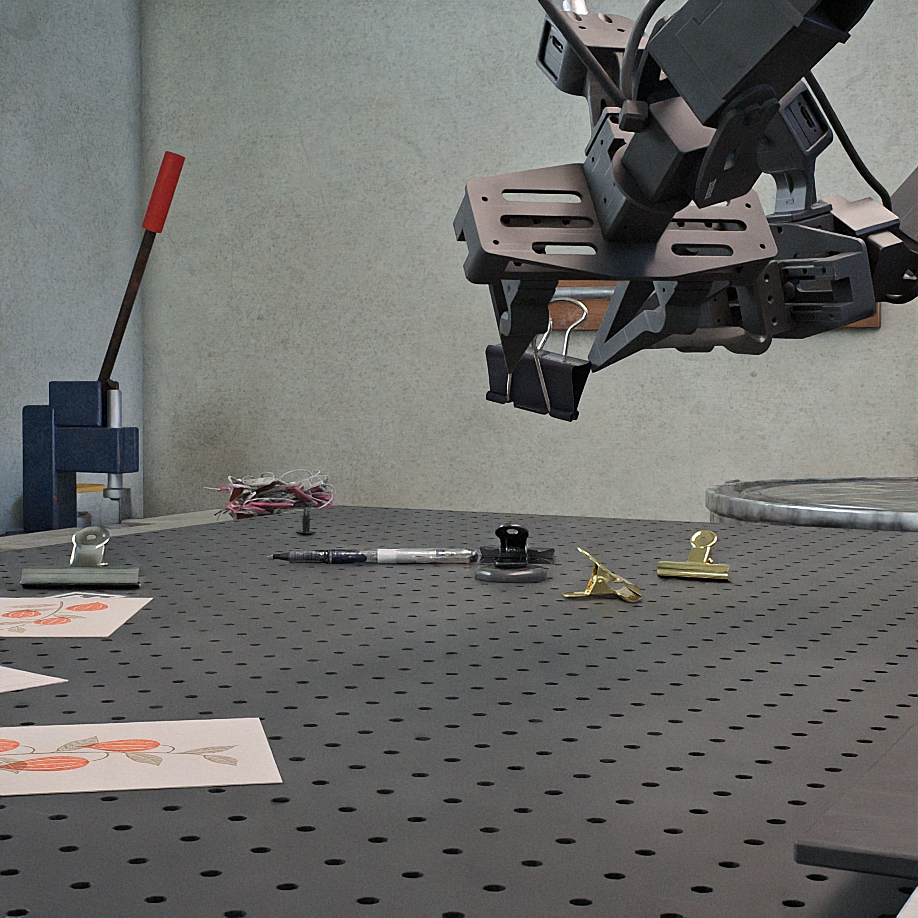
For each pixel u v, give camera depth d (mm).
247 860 465
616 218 721
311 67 2611
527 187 737
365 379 2593
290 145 2635
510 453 2487
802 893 437
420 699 696
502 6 2461
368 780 557
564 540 1371
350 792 541
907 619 932
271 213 2656
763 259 756
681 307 778
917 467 2222
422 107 2527
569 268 719
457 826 501
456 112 2502
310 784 551
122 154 2718
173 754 591
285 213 2644
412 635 867
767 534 1432
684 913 420
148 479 2787
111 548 1293
